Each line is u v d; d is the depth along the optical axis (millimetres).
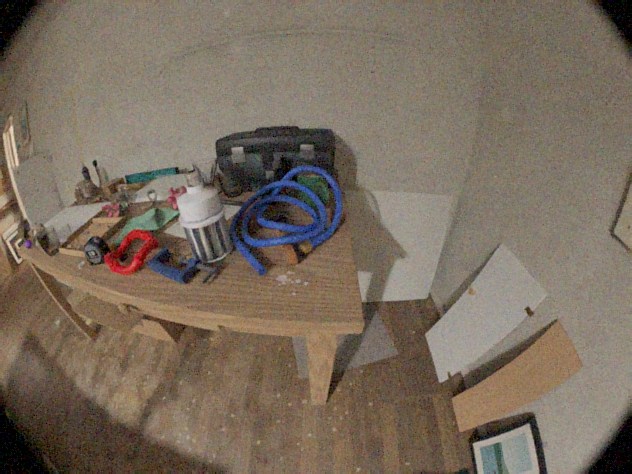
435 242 1065
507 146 586
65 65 413
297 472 446
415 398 700
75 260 339
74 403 347
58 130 670
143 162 893
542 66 287
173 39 562
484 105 668
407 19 537
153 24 487
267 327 287
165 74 656
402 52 629
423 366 833
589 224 255
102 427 344
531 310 439
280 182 524
